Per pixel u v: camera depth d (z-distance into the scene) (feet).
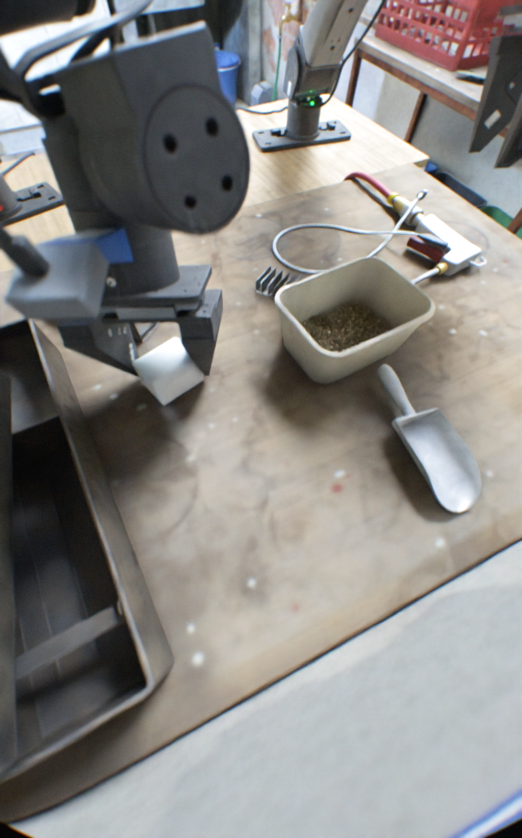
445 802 0.283
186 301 0.753
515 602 0.586
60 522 0.923
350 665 0.672
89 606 0.829
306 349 1.037
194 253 1.491
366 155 2.152
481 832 0.223
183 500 0.965
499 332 1.265
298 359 1.154
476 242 1.524
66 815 0.621
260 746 0.535
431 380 1.161
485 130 1.116
